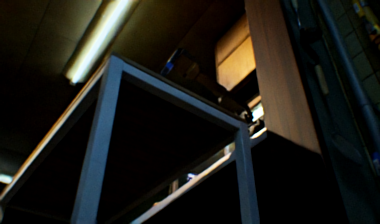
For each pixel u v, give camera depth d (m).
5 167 4.074
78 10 2.458
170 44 2.693
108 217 1.609
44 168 1.317
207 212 1.430
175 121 1.102
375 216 0.817
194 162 1.227
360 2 1.100
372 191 0.874
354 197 0.808
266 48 1.139
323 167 0.778
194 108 1.003
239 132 1.075
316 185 0.776
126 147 1.212
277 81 1.028
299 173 0.829
